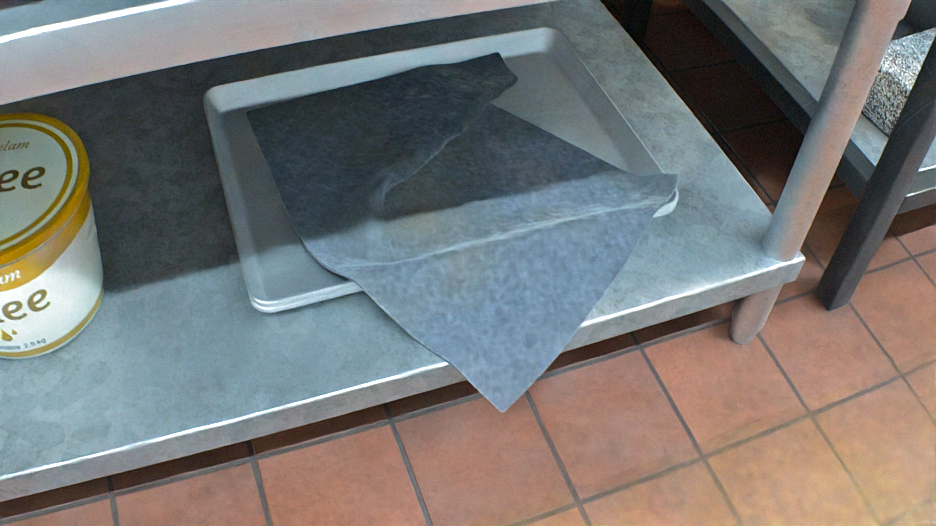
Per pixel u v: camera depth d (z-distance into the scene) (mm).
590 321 836
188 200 906
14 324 711
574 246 861
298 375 771
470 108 999
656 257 897
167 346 780
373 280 804
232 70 1060
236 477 861
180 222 884
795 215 858
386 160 943
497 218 902
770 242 901
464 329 814
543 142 986
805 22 1163
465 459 896
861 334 1041
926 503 883
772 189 1208
